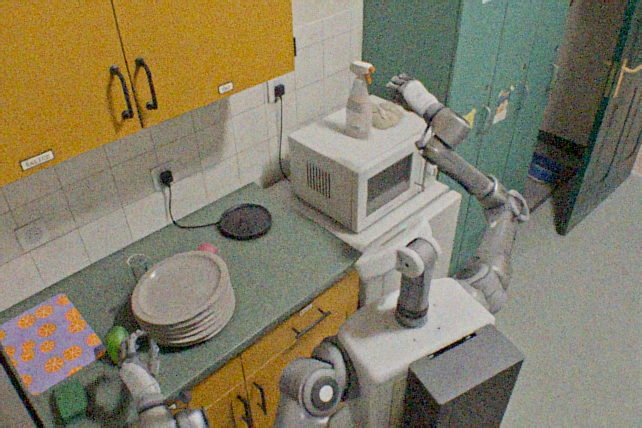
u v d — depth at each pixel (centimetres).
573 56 355.4
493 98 222.5
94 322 151.8
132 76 121.4
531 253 303.5
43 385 134.8
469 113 213.1
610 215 329.5
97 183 159.8
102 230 168.2
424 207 202.6
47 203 151.1
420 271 97.5
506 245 140.1
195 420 113.4
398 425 114.1
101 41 112.9
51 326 150.4
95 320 152.3
